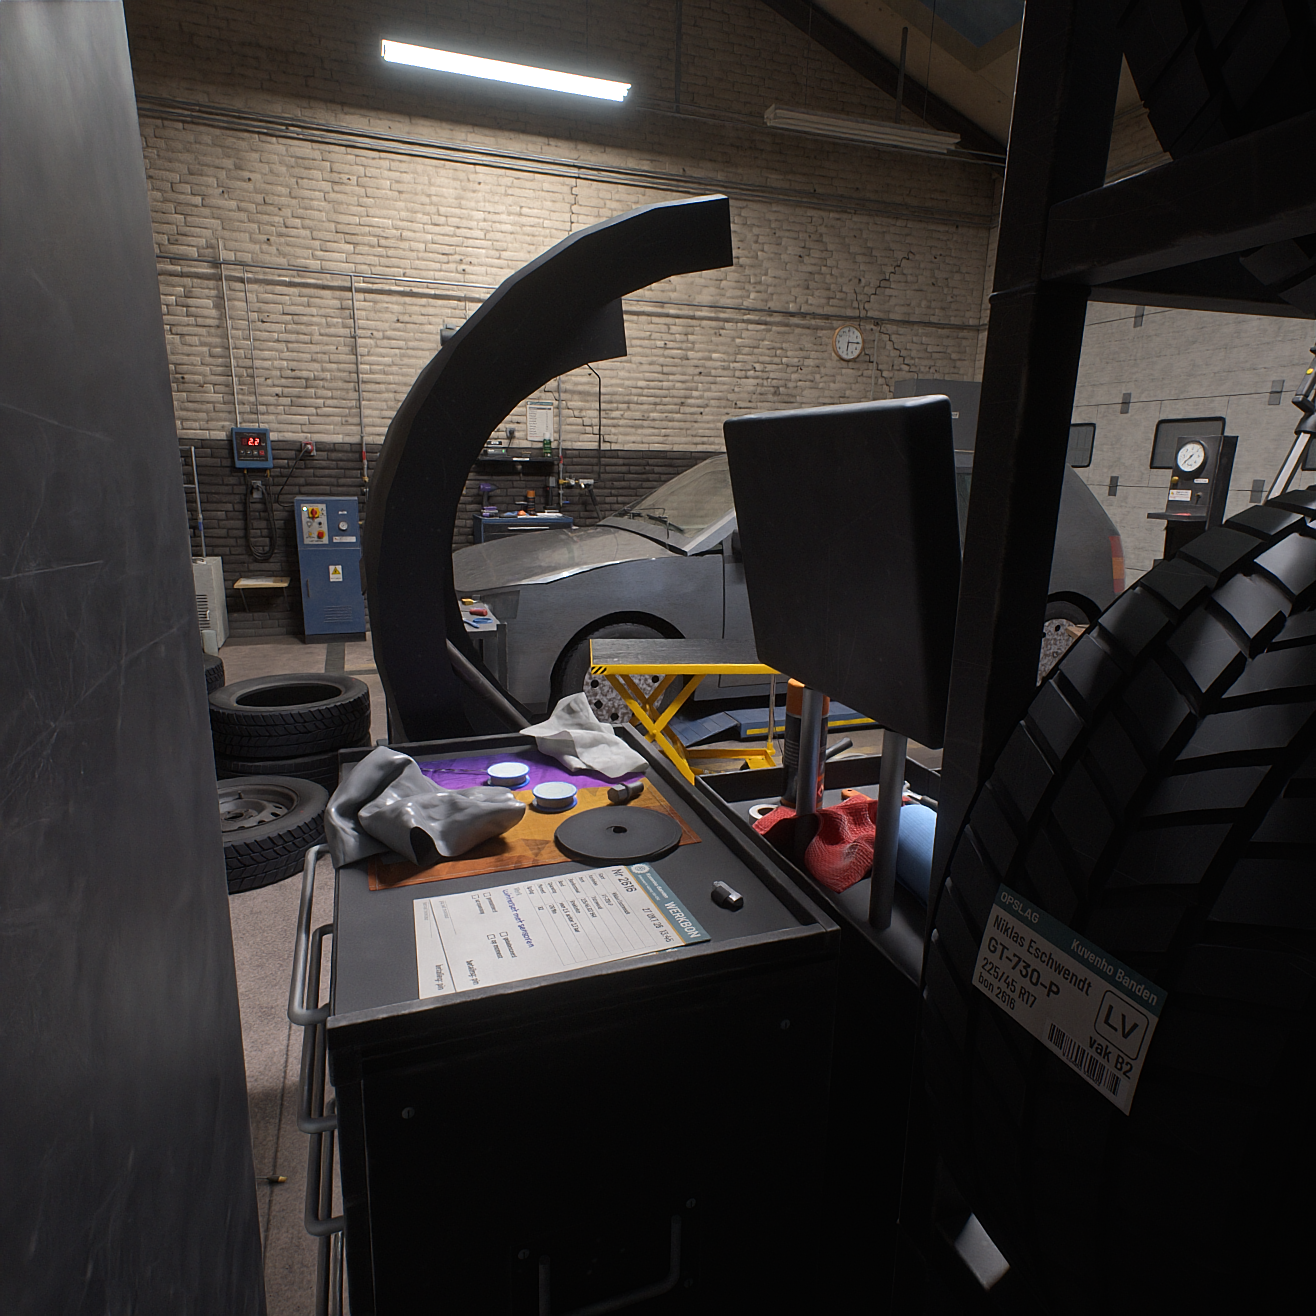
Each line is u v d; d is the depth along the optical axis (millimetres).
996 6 6019
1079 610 4870
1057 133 472
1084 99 472
